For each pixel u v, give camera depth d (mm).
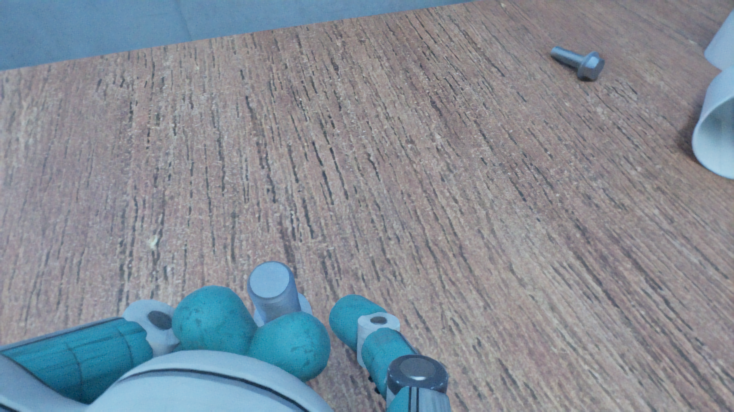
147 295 214
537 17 435
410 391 98
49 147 274
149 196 254
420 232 251
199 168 271
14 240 228
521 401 193
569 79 365
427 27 405
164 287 217
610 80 369
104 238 233
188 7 419
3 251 224
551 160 298
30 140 277
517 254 245
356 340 142
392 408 94
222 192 260
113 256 227
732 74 303
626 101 351
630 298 231
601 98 351
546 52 391
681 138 325
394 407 94
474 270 236
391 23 405
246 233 242
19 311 204
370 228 250
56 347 75
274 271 157
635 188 286
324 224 250
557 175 289
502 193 275
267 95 323
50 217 240
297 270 229
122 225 240
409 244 245
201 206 252
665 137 324
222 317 101
